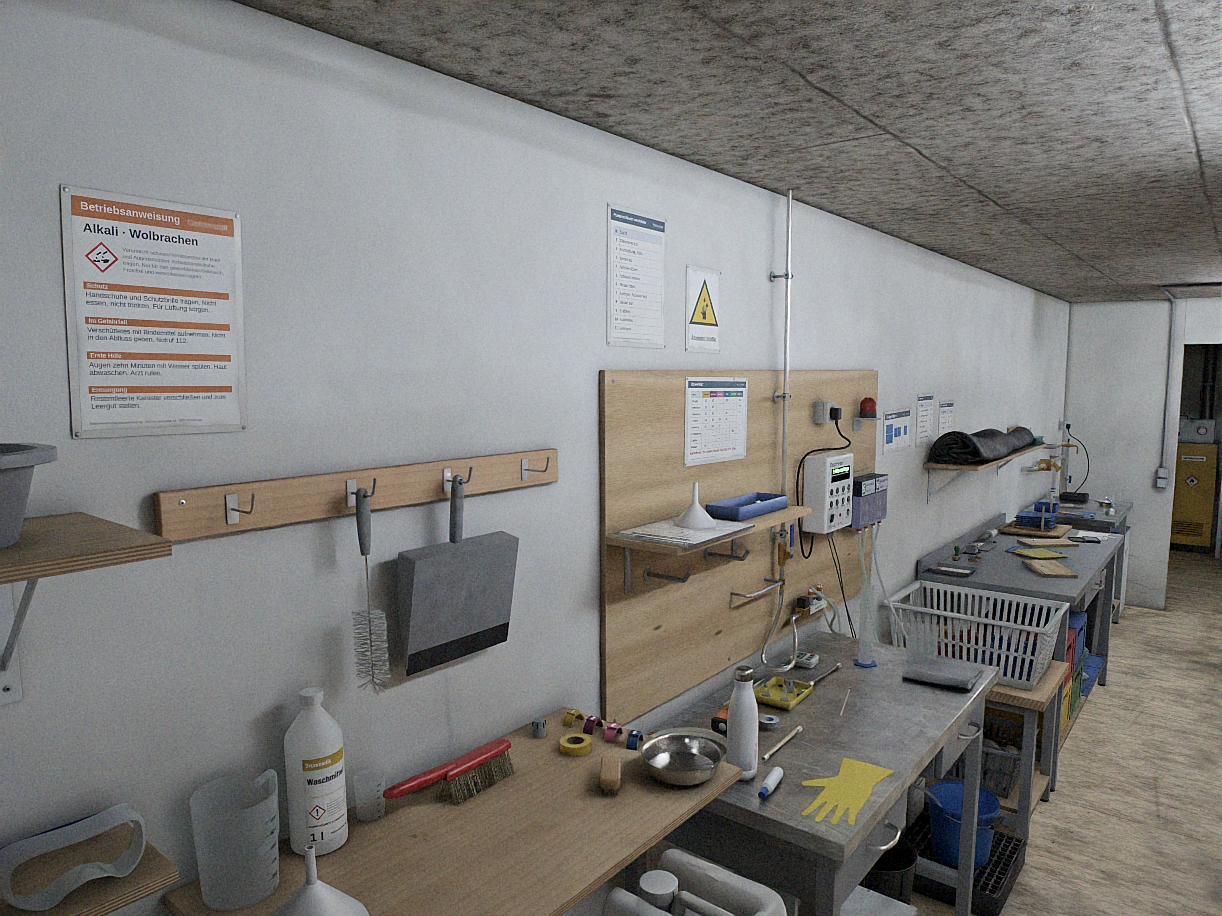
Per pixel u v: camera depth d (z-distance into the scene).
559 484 1.744
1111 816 3.204
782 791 1.756
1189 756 3.695
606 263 1.815
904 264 3.292
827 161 2.039
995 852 2.845
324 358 1.286
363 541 1.298
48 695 1.010
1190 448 7.797
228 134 1.140
